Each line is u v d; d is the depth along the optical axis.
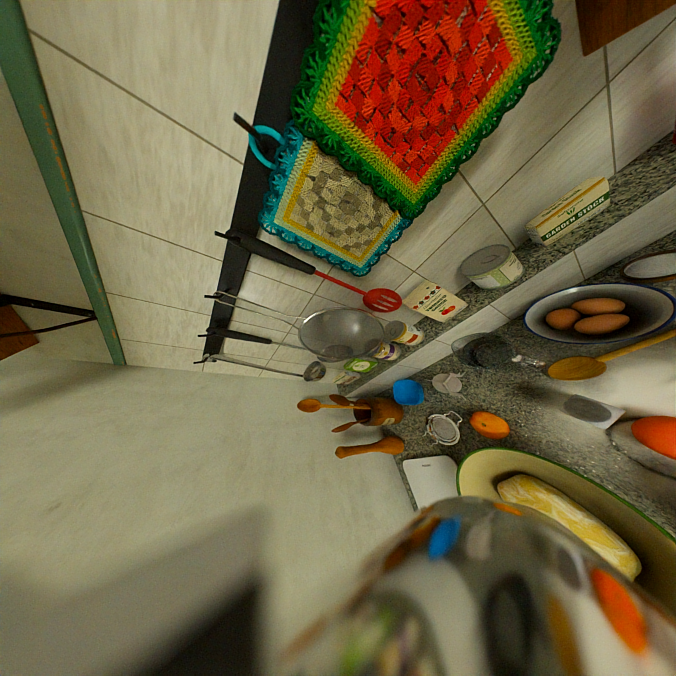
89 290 0.260
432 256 0.317
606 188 0.230
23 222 0.201
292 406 0.531
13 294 0.258
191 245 0.241
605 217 0.250
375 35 0.126
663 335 0.252
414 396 0.550
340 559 0.320
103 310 0.288
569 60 0.171
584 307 0.300
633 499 0.233
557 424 0.307
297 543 0.312
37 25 0.122
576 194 0.236
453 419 0.442
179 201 0.204
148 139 0.167
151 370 0.432
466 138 0.174
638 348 0.265
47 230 0.210
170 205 0.206
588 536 0.223
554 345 0.347
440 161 0.185
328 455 0.462
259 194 0.206
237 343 0.413
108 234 0.217
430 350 0.473
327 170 0.182
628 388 0.266
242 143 0.178
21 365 0.334
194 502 0.296
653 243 0.297
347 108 0.149
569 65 0.174
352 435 0.546
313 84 0.139
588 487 0.241
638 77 0.188
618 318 0.268
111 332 0.325
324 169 0.182
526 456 0.277
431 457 0.435
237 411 0.446
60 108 0.147
